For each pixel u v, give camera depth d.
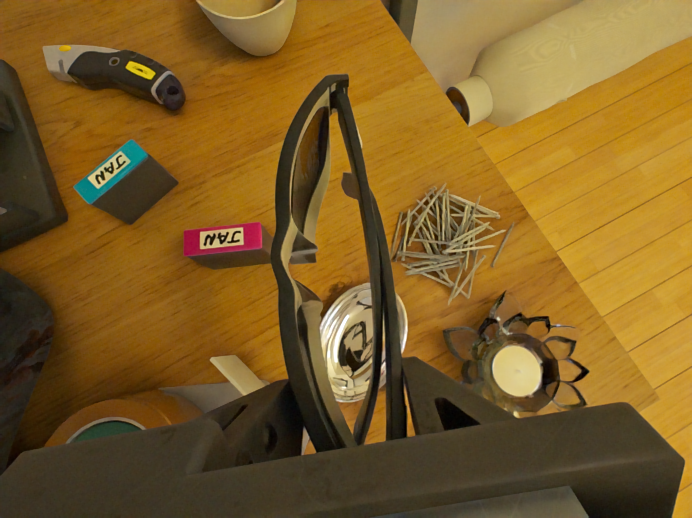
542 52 0.753
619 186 1.303
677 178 1.306
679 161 1.322
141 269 0.336
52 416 0.306
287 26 0.356
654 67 1.424
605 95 1.398
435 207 0.345
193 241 0.281
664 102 1.384
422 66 0.385
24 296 0.315
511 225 0.338
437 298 0.323
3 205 0.301
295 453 0.090
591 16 0.771
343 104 0.124
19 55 0.400
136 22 0.408
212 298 0.328
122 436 0.054
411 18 0.750
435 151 0.360
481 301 0.322
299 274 0.332
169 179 0.342
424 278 0.328
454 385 0.084
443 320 0.318
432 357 0.311
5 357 0.314
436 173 0.354
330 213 0.346
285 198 0.105
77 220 0.350
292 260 0.127
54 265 0.339
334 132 0.368
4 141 0.348
